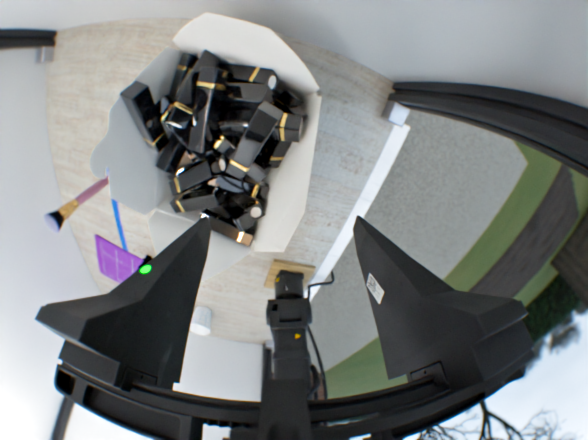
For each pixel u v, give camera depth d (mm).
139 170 190
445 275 1884
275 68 153
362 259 97
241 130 182
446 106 138
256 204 253
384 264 78
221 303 505
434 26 70
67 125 213
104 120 227
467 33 58
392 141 285
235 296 486
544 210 1355
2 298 123
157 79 147
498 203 1347
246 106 173
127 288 54
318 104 173
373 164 305
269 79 162
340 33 144
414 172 1179
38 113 166
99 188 245
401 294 67
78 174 271
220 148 203
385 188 1243
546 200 1309
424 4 56
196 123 164
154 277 60
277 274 426
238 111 178
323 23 133
